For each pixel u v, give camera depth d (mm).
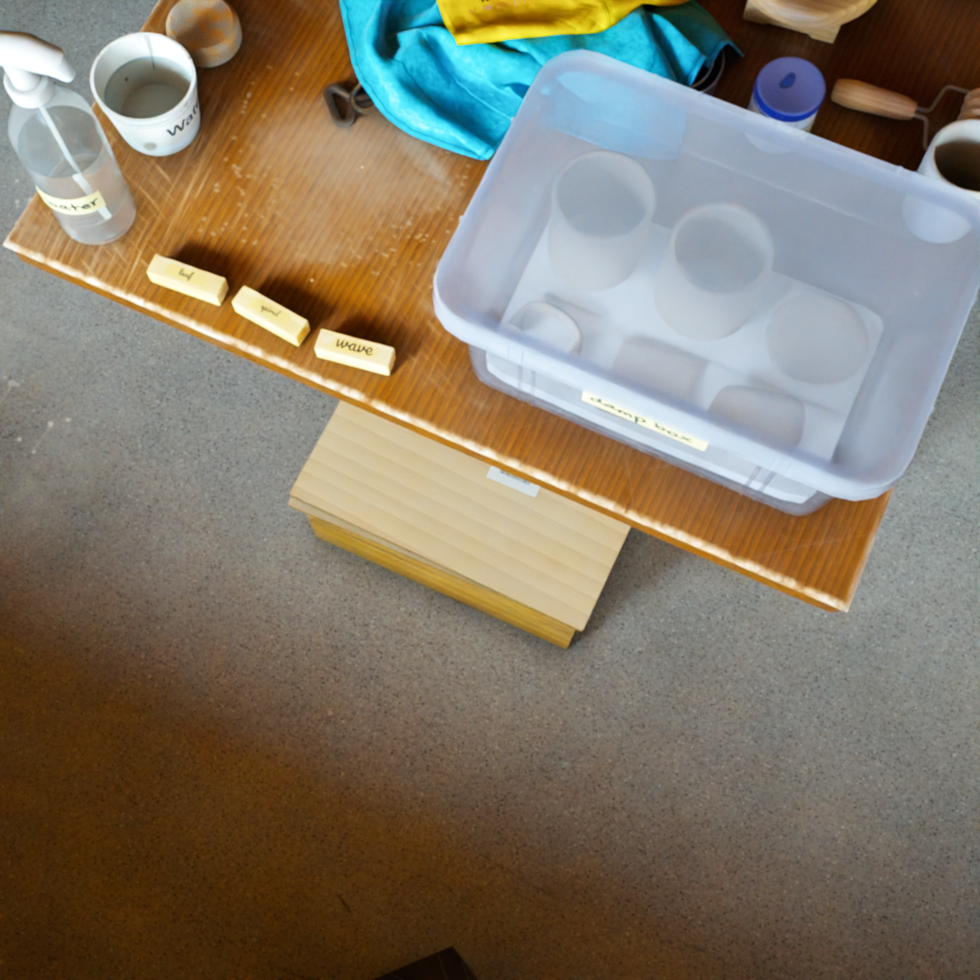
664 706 1852
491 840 1791
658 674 1867
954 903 1774
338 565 1913
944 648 1884
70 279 1249
